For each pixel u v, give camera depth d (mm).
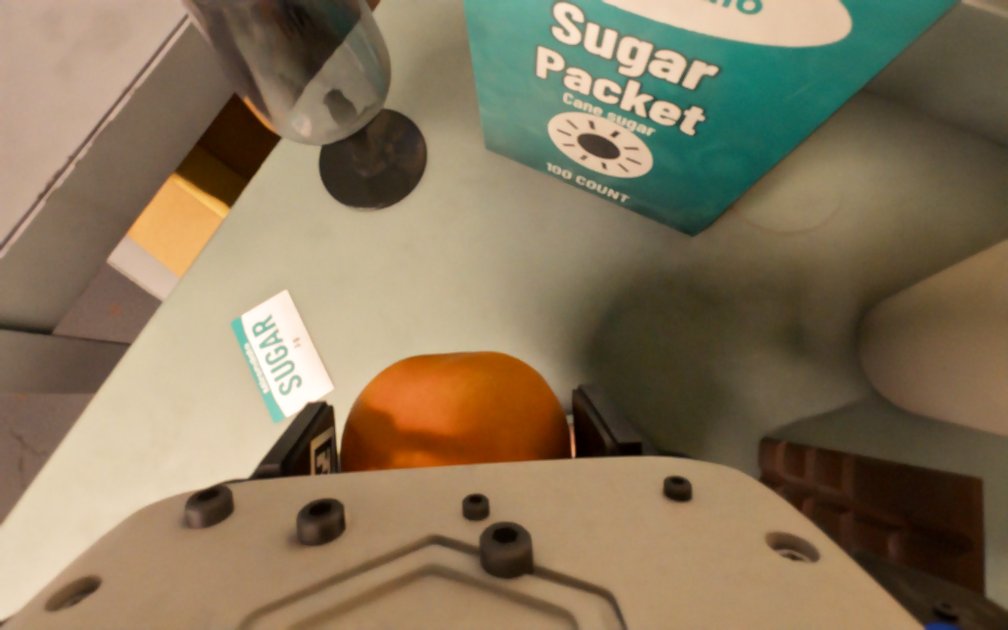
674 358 262
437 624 51
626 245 280
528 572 57
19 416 1208
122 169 286
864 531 165
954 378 191
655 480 74
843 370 253
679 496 69
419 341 278
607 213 286
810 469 203
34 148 263
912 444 242
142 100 276
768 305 264
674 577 55
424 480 77
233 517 71
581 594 53
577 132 235
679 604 51
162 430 279
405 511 69
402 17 334
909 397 227
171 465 274
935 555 137
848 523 176
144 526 71
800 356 256
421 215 297
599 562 58
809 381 253
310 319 287
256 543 65
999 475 235
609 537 62
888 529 156
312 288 292
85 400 1202
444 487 75
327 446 139
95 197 280
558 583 56
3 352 274
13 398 1221
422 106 315
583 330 270
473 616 52
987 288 173
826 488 190
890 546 153
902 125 282
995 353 168
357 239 297
